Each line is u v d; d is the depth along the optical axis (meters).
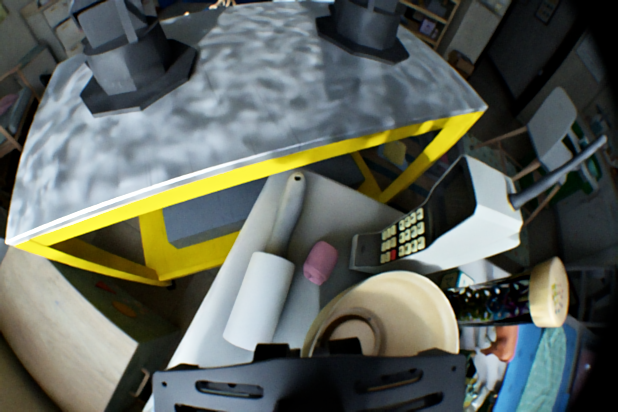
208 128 0.260
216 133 0.256
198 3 2.418
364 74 0.304
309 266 0.249
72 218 0.225
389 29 0.289
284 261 0.229
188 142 0.253
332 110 0.267
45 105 0.324
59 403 0.372
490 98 1.578
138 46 0.242
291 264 0.233
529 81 1.164
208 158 0.242
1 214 0.789
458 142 1.062
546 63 0.731
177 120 0.269
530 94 1.105
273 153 0.245
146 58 0.263
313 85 0.289
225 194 0.699
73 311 0.499
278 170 0.287
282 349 0.115
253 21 0.390
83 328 0.480
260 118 0.264
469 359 0.160
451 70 0.336
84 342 0.464
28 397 0.332
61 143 0.272
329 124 0.257
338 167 0.724
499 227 0.084
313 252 0.258
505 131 1.352
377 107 0.271
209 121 0.265
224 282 0.270
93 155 0.255
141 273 0.587
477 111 0.296
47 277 0.539
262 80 0.296
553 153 0.472
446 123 0.310
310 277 0.253
